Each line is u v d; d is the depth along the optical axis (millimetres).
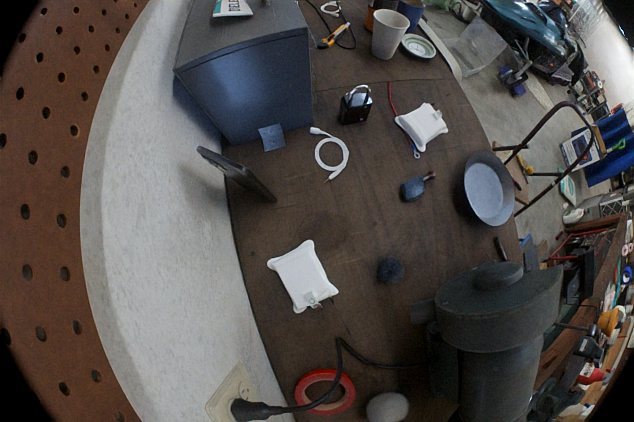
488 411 127
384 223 358
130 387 62
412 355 310
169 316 141
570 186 1252
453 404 275
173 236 188
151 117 174
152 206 163
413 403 284
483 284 200
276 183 371
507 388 122
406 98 408
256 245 351
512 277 173
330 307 331
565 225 1254
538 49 1027
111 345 68
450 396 232
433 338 297
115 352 68
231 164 207
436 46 439
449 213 361
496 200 355
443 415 269
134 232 131
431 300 260
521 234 1251
